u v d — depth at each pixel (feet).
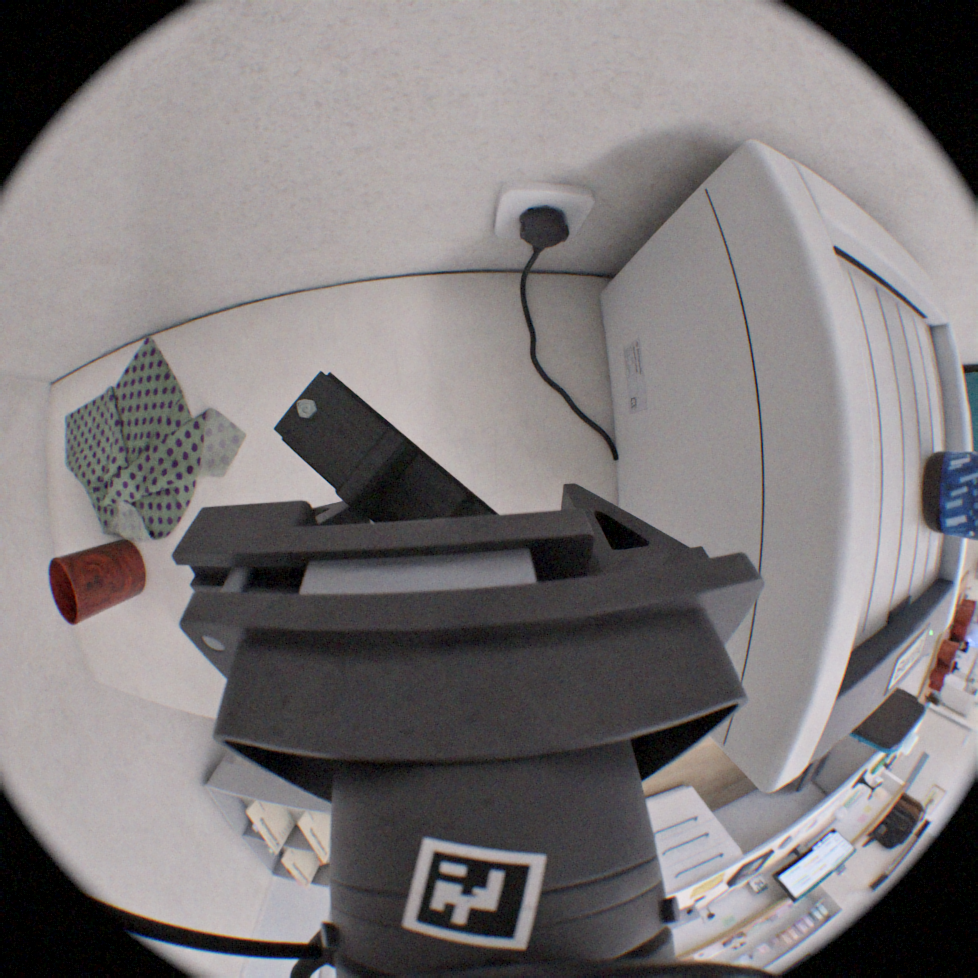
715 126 0.445
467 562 0.214
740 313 0.604
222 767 2.214
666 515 1.021
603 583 0.186
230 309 1.225
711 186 0.549
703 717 0.175
